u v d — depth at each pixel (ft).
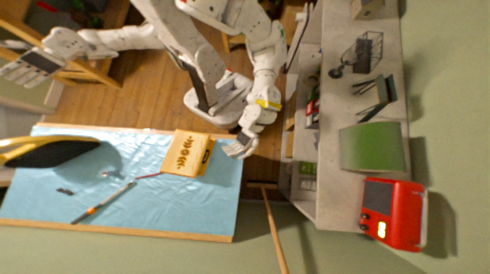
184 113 5.110
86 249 1.691
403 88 2.164
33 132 2.283
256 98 1.657
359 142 1.694
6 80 4.108
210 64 2.194
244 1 1.155
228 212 2.048
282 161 4.552
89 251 1.660
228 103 3.817
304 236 2.382
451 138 1.620
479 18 1.514
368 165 1.587
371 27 2.363
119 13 4.962
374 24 2.374
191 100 3.858
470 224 1.414
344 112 2.103
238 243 2.038
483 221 1.339
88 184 2.132
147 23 2.056
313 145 3.328
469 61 1.550
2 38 3.968
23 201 2.096
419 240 1.338
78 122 5.078
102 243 1.825
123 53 5.571
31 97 4.599
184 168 1.815
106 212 2.060
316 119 2.986
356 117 2.087
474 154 1.440
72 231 2.054
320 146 2.015
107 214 2.055
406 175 1.936
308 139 3.354
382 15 2.404
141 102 5.198
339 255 1.917
